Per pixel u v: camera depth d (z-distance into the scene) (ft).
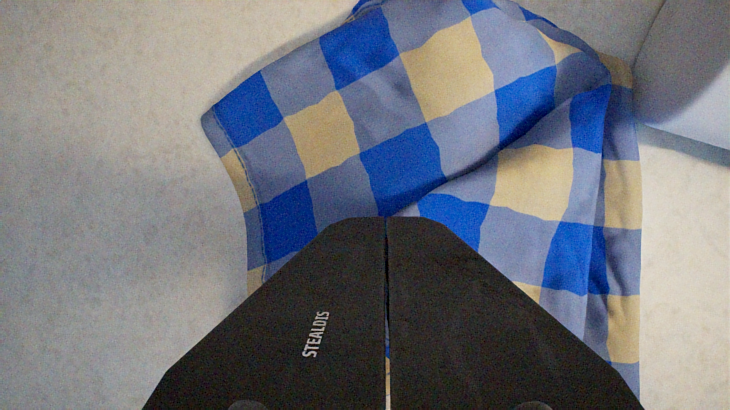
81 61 0.583
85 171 0.591
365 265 0.302
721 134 0.404
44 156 0.595
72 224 0.597
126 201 0.588
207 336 0.237
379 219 0.375
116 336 0.599
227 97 0.539
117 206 0.589
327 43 0.493
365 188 0.473
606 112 0.485
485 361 0.212
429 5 0.460
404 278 0.284
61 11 0.582
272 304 0.262
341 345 0.225
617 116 0.476
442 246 0.326
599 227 0.510
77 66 0.584
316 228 0.500
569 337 0.228
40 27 0.586
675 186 0.523
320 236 0.348
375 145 0.474
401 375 0.204
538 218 0.455
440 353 0.218
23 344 0.613
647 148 0.523
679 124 0.412
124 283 0.594
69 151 0.592
